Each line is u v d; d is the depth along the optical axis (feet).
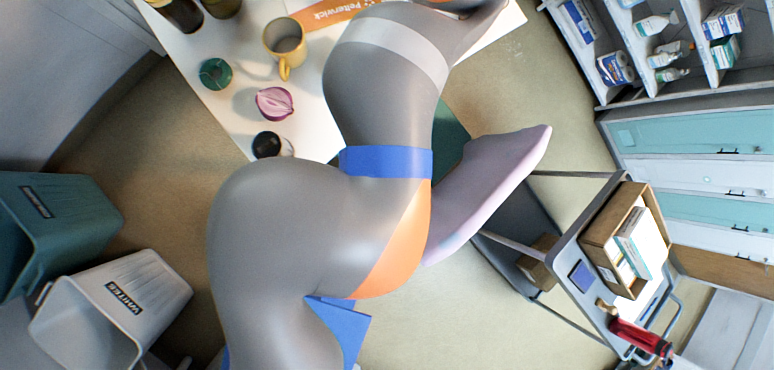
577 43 5.406
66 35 0.876
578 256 2.873
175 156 2.576
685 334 11.211
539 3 5.264
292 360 0.722
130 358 1.730
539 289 5.689
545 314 6.357
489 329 5.612
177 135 2.555
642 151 5.822
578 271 2.840
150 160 2.367
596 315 3.178
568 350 6.981
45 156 1.248
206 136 2.795
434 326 4.978
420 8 0.841
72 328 1.215
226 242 0.575
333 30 1.677
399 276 0.930
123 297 1.606
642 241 2.684
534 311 6.170
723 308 10.968
